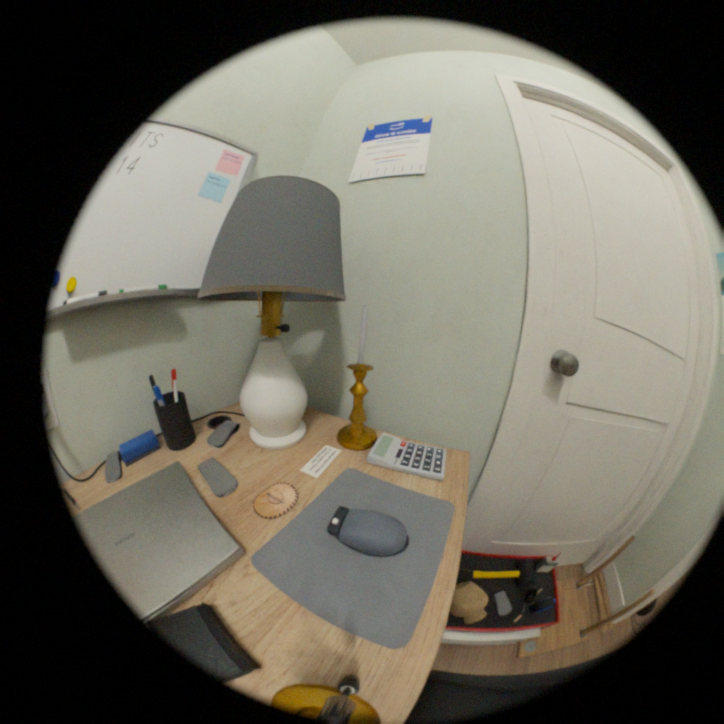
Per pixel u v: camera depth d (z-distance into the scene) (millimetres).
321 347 535
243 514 182
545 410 437
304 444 371
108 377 110
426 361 451
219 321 395
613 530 367
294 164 396
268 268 199
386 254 425
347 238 444
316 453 353
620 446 356
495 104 181
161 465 174
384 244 420
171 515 104
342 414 560
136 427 181
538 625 154
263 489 238
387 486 294
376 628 85
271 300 302
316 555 160
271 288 204
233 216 172
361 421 395
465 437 459
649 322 261
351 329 494
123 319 134
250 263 187
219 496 188
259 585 99
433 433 483
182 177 118
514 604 267
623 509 348
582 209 275
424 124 284
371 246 431
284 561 139
